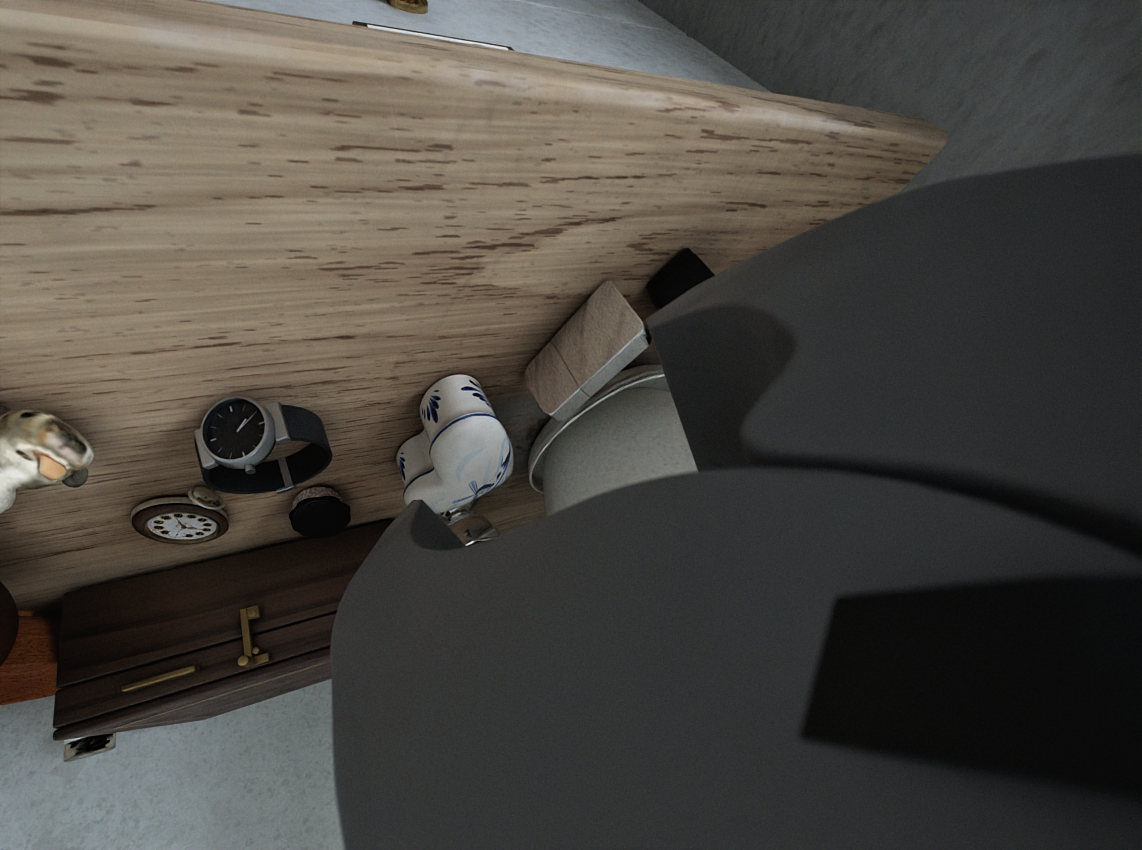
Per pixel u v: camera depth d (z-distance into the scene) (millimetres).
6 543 190
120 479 175
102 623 238
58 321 111
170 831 391
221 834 397
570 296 162
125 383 135
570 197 125
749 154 131
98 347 121
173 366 134
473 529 273
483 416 171
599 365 160
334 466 219
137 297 112
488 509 358
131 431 153
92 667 227
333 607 263
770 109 123
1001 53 170
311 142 94
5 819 375
